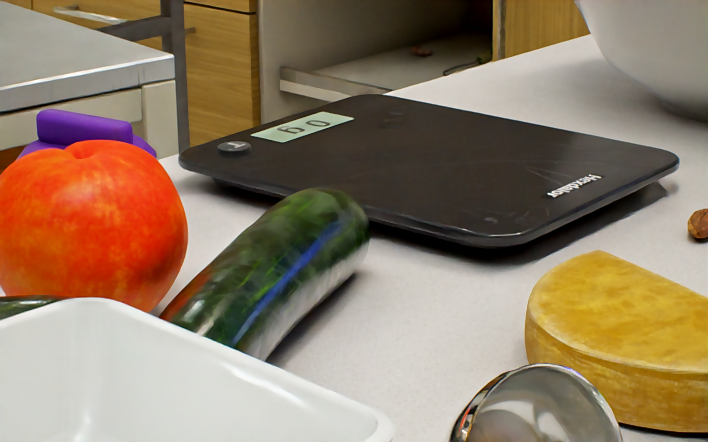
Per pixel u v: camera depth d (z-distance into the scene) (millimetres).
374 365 662
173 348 403
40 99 996
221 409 388
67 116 803
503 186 819
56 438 412
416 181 829
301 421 371
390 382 647
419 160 863
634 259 770
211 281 638
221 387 390
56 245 663
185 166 871
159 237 676
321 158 869
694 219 792
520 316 708
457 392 637
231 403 387
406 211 786
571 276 671
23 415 408
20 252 668
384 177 836
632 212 834
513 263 768
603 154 868
